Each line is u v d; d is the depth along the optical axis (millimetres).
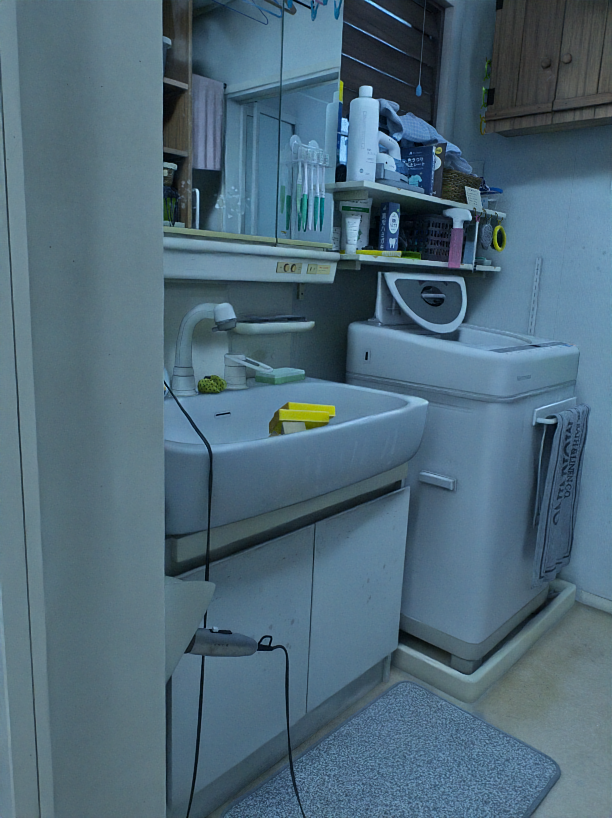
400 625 1837
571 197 2070
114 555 567
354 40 1903
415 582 1788
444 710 1609
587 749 1506
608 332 2044
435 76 2230
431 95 2249
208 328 1556
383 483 1510
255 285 1683
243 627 1217
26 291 424
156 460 583
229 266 1411
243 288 1653
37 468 451
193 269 1341
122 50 492
